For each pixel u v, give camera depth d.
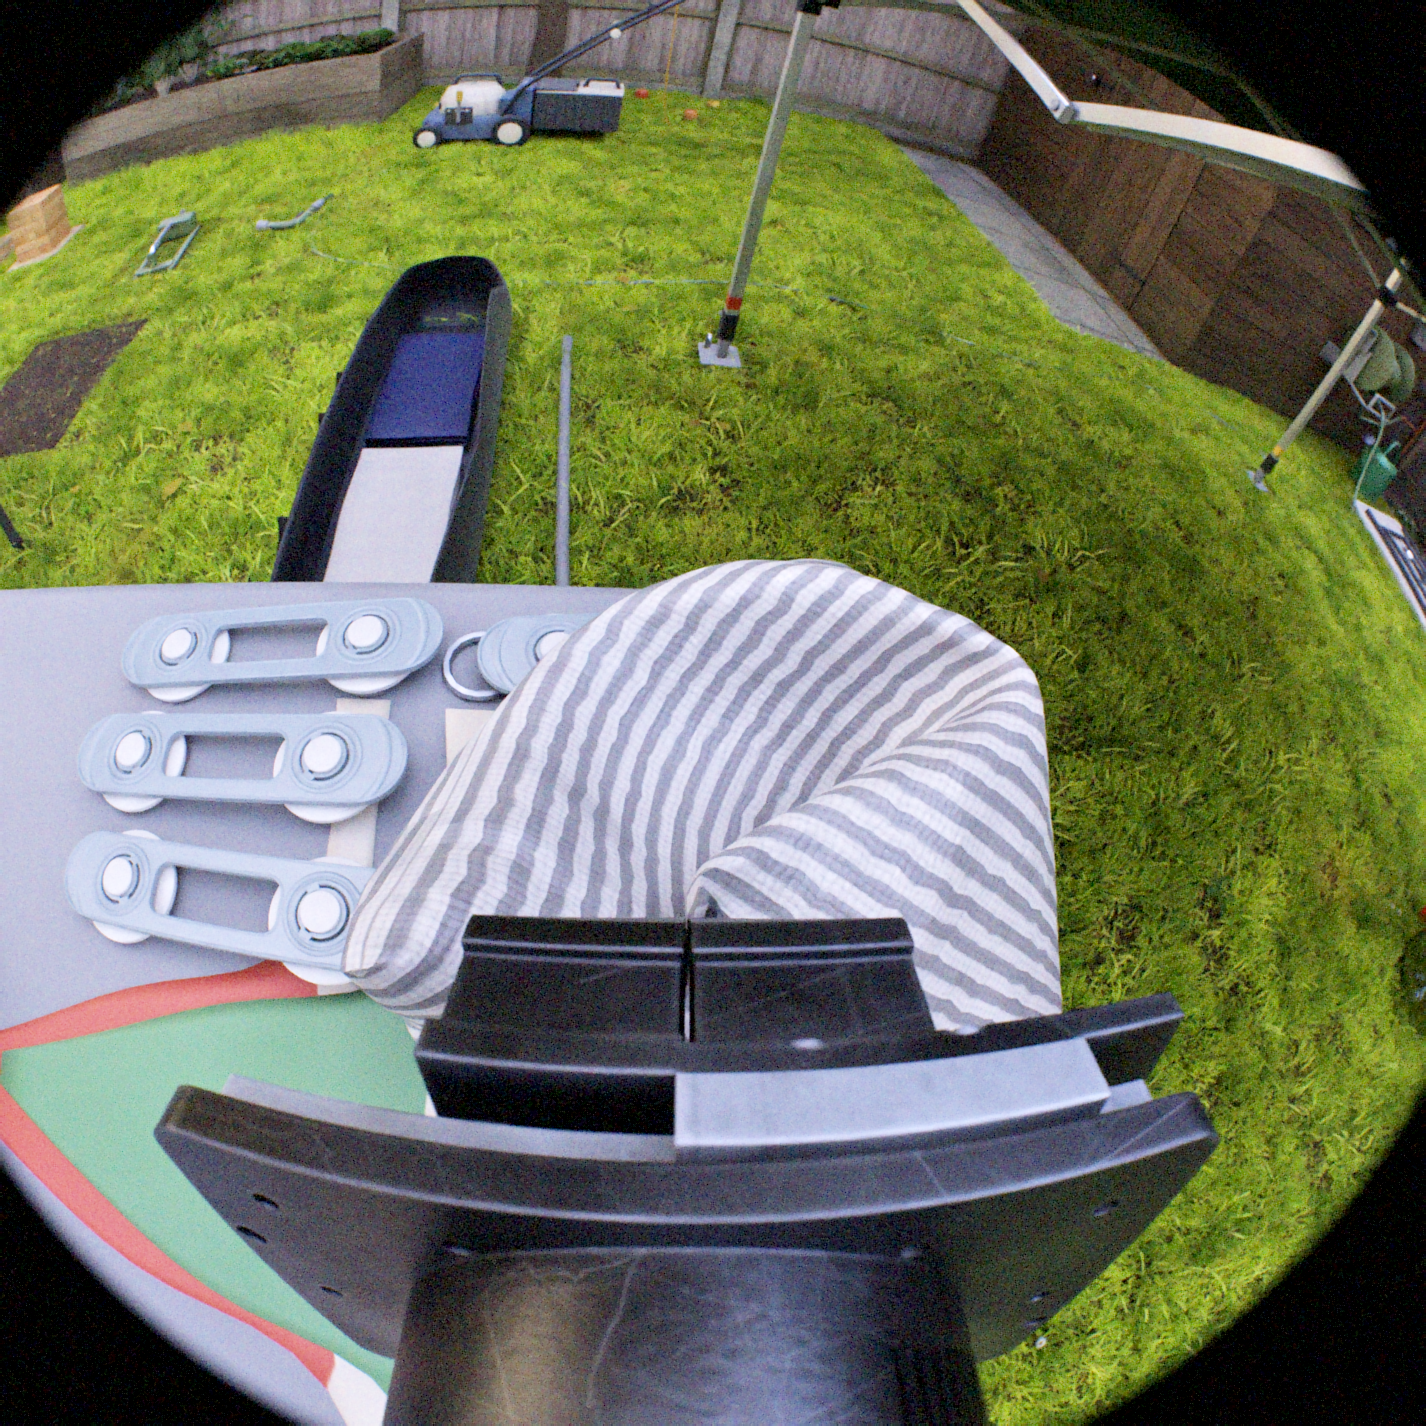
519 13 2.818
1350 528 2.113
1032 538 1.520
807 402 1.644
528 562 1.262
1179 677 1.384
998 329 2.070
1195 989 1.005
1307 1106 0.895
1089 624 1.414
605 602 0.310
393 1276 0.054
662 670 0.236
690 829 0.227
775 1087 0.059
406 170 2.251
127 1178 0.152
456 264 1.489
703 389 1.574
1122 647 1.384
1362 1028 0.974
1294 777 1.319
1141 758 1.265
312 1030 0.200
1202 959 1.051
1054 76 2.646
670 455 1.423
